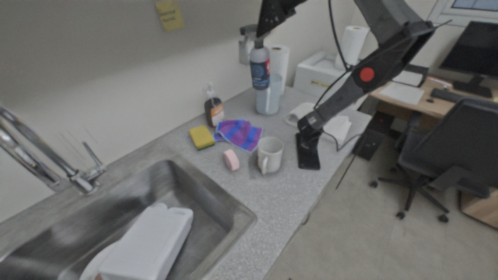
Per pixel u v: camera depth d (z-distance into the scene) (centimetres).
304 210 52.8
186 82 74.3
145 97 64.7
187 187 70.4
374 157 190.4
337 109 49.0
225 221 60.4
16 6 37.2
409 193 147.0
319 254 125.9
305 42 132.4
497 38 121.6
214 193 56.5
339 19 158.8
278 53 83.3
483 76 133.3
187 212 66.1
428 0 142.6
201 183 59.1
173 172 70.6
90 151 52.2
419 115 128.5
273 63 86.6
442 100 131.5
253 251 45.2
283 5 46.5
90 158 60.2
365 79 38.4
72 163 57.0
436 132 100.6
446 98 130.9
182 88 74.1
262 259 43.9
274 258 44.1
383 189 162.9
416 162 125.2
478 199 134.7
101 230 60.5
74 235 54.7
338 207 150.6
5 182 47.6
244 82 101.4
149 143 72.9
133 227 57.8
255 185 58.9
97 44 49.0
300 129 64.0
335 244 130.5
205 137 70.9
